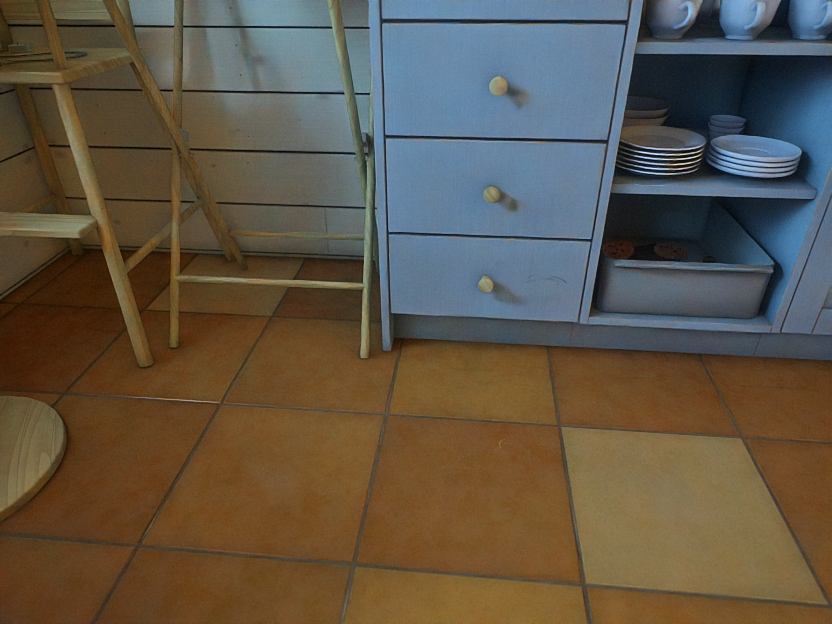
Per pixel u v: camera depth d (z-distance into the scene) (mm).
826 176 1038
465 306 1246
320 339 1373
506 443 1081
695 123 1428
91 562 873
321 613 805
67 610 810
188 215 1495
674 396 1193
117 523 933
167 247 1770
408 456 1054
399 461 1044
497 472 1021
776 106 1224
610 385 1224
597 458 1048
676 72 1374
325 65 1455
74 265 1704
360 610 808
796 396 1192
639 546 893
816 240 1097
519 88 1011
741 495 976
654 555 880
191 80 1507
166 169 1640
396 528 923
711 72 1367
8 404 1148
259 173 1619
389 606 813
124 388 1222
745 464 1035
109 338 1381
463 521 933
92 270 1677
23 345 1357
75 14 1307
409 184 1119
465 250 1179
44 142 1515
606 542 899
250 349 1340
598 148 1050
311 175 1607
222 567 865
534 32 964
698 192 1084
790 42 954
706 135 1375
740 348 1301
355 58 1440
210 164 1620
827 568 860
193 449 1073
